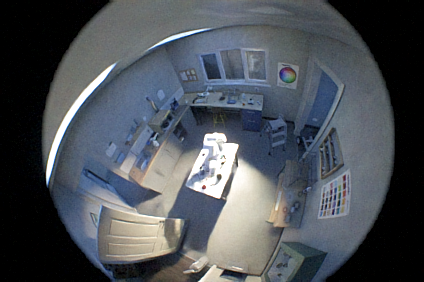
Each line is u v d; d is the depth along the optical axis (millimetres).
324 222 558
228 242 1703
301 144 2502
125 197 2715
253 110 2571
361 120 358
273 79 2273
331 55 594
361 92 292
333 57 570
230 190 2426
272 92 2580
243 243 1627
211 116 3991
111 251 335
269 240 1529
